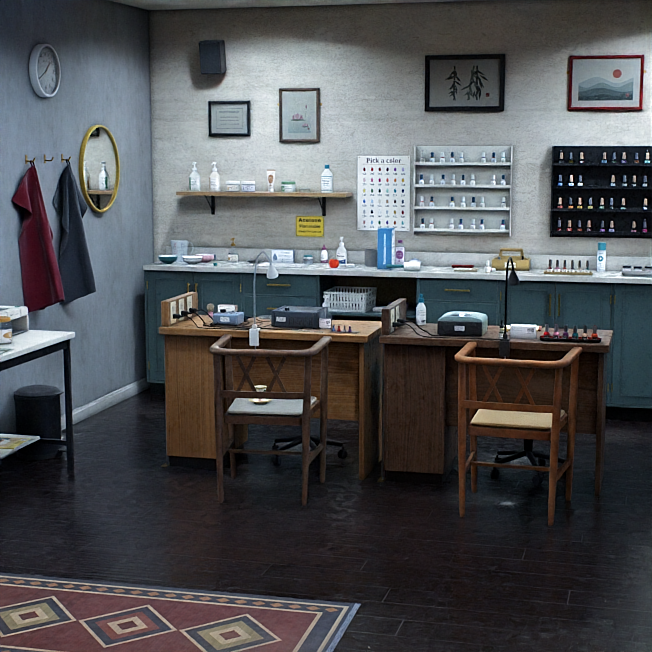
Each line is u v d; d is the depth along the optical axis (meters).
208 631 4.453
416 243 8.367
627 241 8.012
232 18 8.475
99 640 4.374
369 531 5.596
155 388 8.619
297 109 8.440
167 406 6.661
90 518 5.793
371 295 8.432
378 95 8.293
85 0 7.677
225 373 6.605
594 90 7.926
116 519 5.777
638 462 6.783
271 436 7.385
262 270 8.215
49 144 7.294
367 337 6.295
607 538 5.495
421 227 8.295
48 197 7.305
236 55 8.505
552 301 7.776
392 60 8.237
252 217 8.638
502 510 5.910
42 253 7.091
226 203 8.672
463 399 5.736
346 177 8.427
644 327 7.654
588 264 7.777
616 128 7.932
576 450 7.046
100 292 8.034
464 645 4.337
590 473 6.561
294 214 8.557
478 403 5.708
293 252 8.513
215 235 8.726
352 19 8.266
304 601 4.741
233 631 4.453
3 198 6.806
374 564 5.163
